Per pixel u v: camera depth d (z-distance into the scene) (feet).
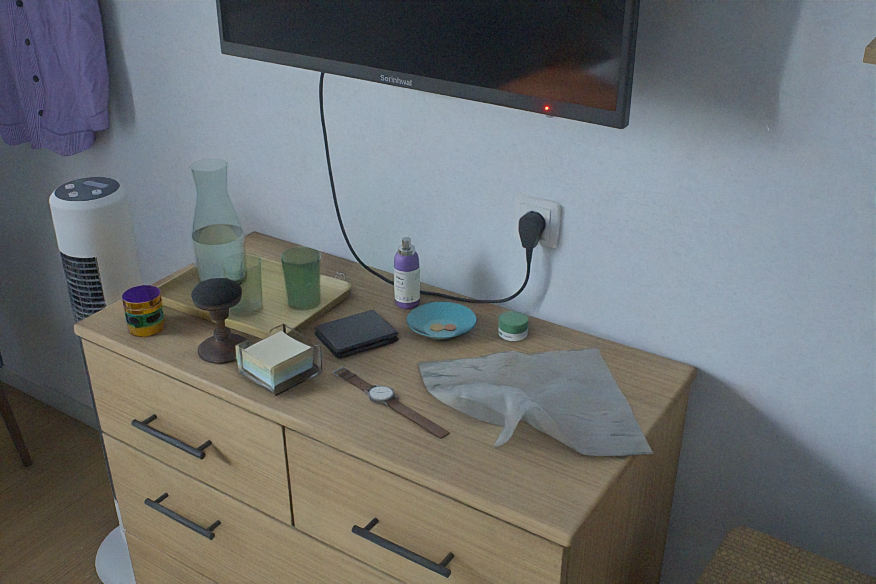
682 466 5.234
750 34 4.082
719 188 4.453
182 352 4.986
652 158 4.581
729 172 4.393
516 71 4.205
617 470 4.132
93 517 7.690
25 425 8.789
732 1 4.067
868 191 4.075
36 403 9.101
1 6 6.575
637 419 4.457
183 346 5.039
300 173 5.948
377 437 4.343
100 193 5.779
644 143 4.572
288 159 5.956
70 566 7.204
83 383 8.587
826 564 4.506
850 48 3.878
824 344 4.477
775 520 5.037
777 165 4.253
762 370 4.718
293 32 4.825
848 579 4.418
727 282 4.629
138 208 7.037
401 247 5.261
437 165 5.324
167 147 6.564
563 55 4.046
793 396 4.680
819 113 4.056
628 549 4.739
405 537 4.389
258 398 4.617
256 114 5.950
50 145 6.916
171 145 6.531
